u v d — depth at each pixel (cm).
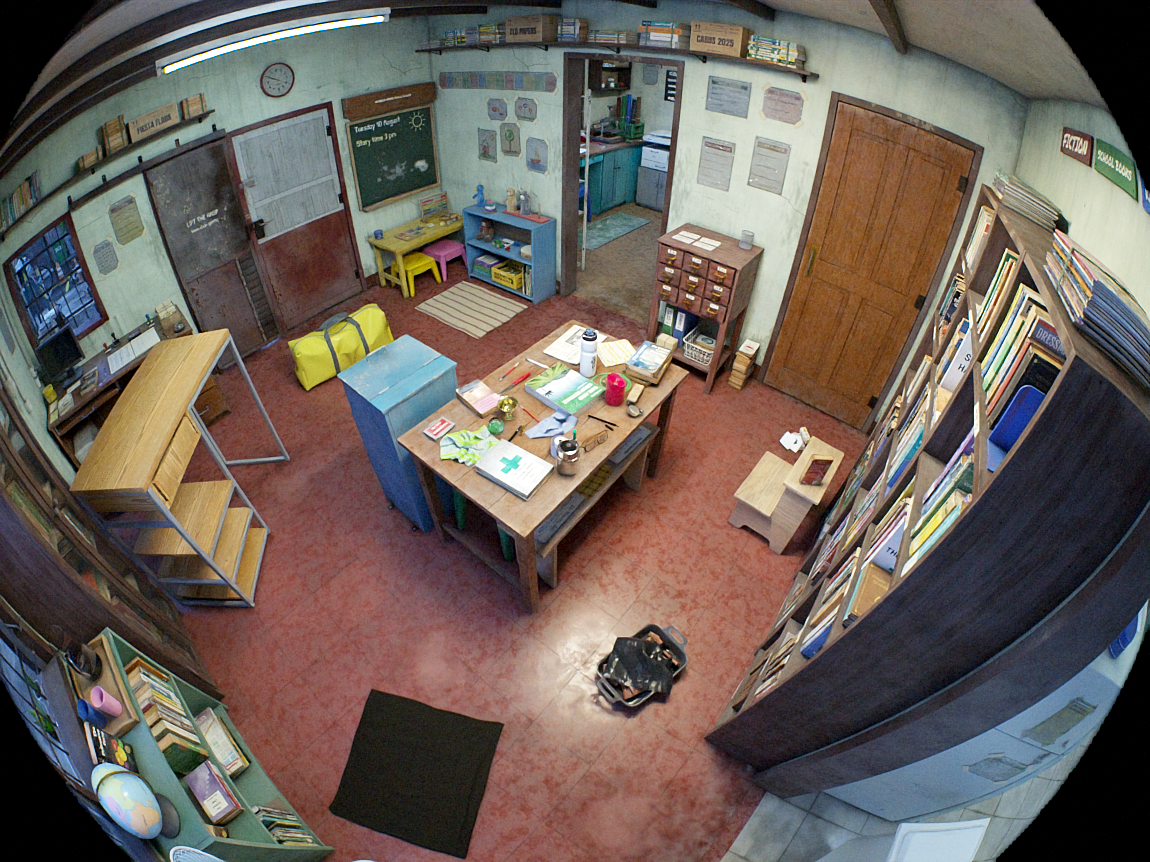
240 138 267.6
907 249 218.7
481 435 189.3
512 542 237.6
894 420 171.4
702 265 271.6
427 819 137.8
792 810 137.1
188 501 188.4
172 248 260.6
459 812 141.4
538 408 201.9
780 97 218.6
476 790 148.0
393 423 187.9
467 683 183.5
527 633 202.0
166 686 119.6
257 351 359.3
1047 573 46.5
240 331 338.5
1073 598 41.5
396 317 393.1
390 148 374.1
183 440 163.1
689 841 132.9
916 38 131.2
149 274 257.0
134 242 236.6
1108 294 32.3
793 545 234.6
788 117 222.9
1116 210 46.4
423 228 415.5
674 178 292.2
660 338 327.8
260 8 122.6
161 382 175.5
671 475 271.2
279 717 161.6
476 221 414.9
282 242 339.9
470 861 126.9
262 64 247.4
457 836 133.7
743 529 243.2
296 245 351.7
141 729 81.0
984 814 102.3
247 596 195.6
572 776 155.3
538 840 135.2
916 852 68.5
